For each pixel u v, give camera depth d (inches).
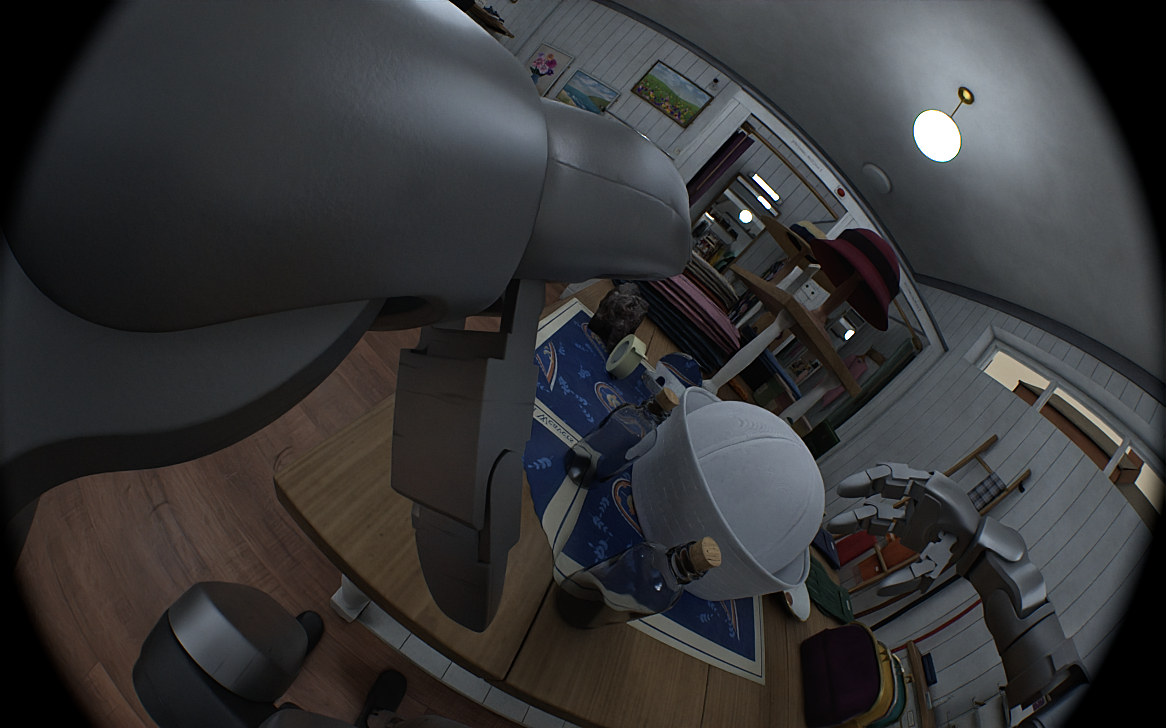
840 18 30.03
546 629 6.21
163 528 12.45
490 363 2.45
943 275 72.49
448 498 2.50
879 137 56.25
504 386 2.67
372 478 6.19
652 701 5.93
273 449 26.35
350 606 15.78
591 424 12.73
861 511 9.85
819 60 49.53
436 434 2.57
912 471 8.05
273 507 22.98
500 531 2.82
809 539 8.49
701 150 72.60
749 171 108.05
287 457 27.12
